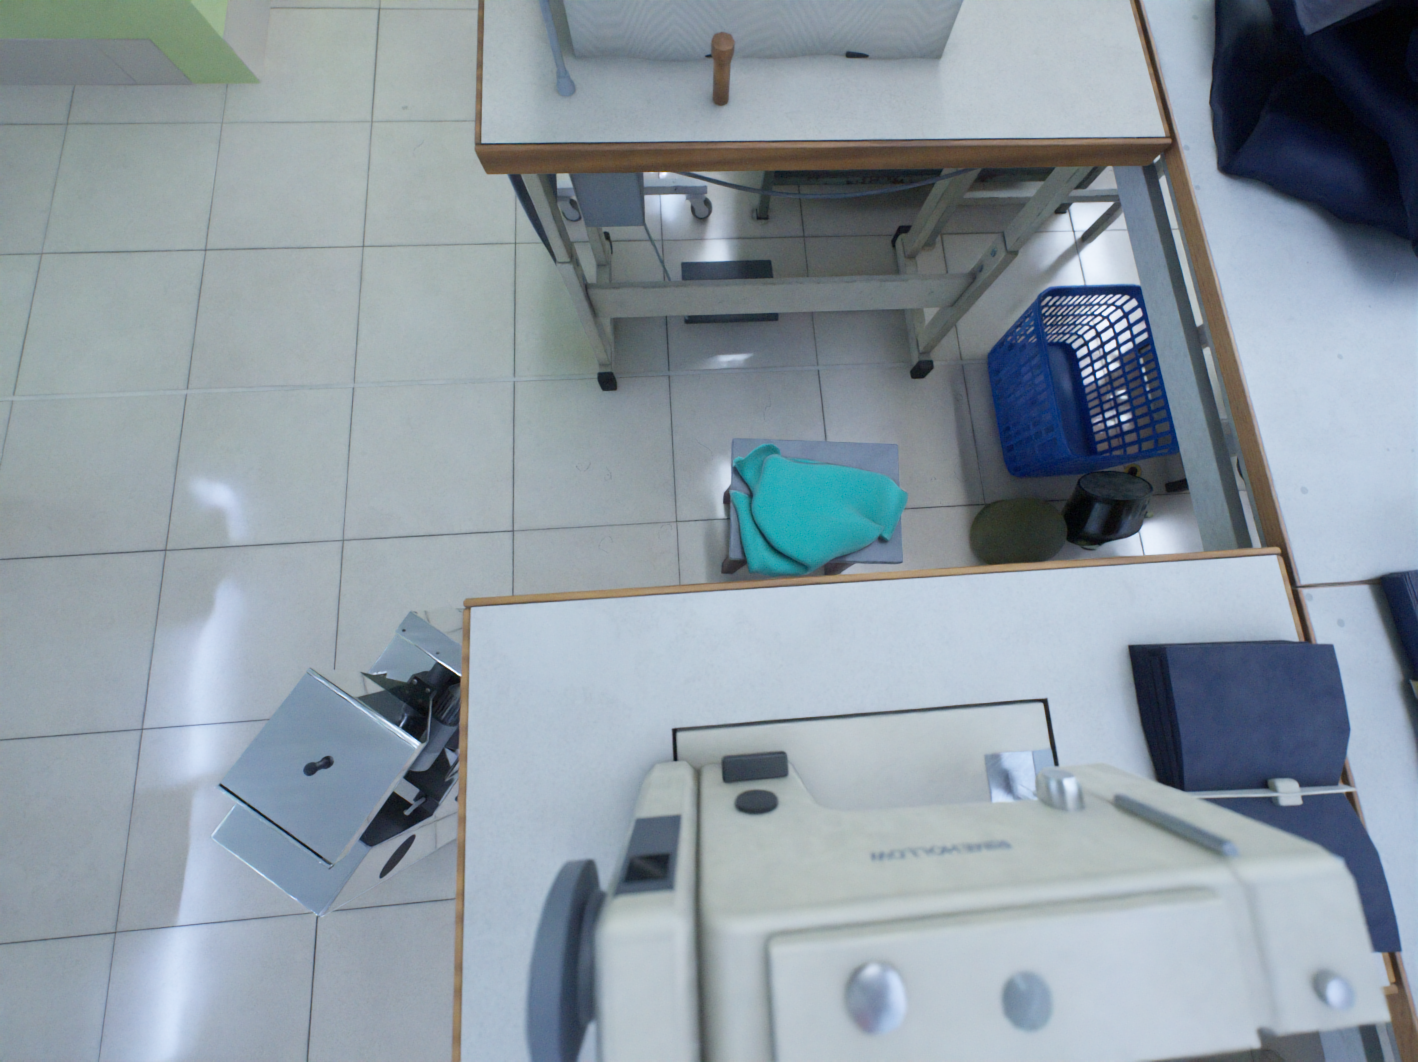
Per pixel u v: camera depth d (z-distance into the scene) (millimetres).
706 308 1135
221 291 1379
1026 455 1299
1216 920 260
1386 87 598
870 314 1466
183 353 1342
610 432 1362
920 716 540
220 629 1222
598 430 1361
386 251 1425
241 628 1225
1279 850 287
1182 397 718
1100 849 306
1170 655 520
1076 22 727
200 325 1358
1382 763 555
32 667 1186
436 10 1584
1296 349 646
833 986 246
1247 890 274
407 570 1269
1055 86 704
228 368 1341
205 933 1107
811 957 248
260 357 1350
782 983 245
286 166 1458
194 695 1193
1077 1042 247
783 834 353
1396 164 610
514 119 650
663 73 675
